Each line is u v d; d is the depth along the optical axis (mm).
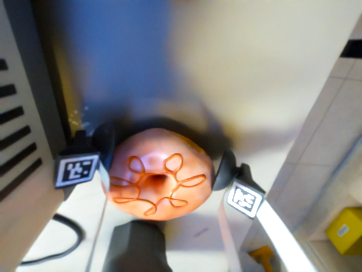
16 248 94
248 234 1574
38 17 108
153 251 185
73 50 118
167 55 122
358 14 116
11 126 85
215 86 136
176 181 134
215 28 116
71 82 128
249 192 102
